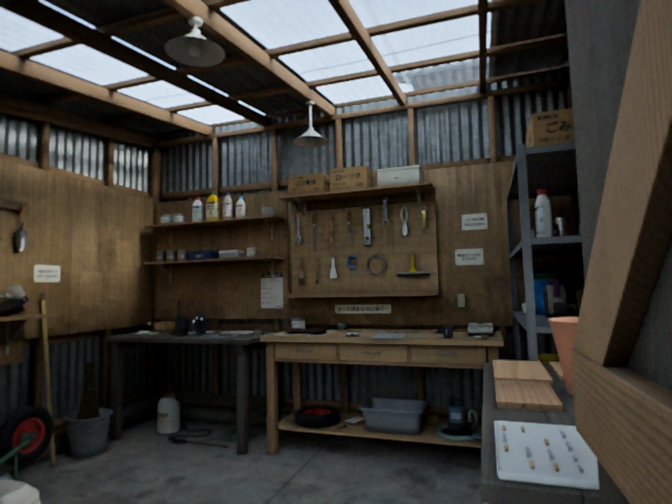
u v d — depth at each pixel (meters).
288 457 3.059
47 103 3.278
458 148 3.480
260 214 3.919
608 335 0.408
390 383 3.523
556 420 1.146
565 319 1.529
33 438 2.678
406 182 3.291
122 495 2.542
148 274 4.173
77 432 3.129
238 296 3.932
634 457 0.350
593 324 0.456
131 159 4.167
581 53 0.535
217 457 3.088
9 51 2.534
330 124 3.855
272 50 2.662
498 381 1.538
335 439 3.402
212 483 2.674
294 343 3.124
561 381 1.598
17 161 3.103
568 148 2.007
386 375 3.544
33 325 3.093
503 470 0.836
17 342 2.983
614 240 0.379
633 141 0.327
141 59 2.507
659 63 0.278
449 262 3.360
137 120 4.023
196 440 3.449
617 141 0.360
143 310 4.090
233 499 2.463
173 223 3.971
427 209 3.413
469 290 3.299
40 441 2.744
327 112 3.655
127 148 4.122
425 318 3.389
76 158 3.600
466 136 3.469
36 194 3.160
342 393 3.572
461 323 3.301
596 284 0.438
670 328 0.332
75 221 3.452
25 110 3.132
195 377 4.116
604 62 0.453
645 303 0.369
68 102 3.431
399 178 3.310
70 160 3.537
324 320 3.653
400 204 3.485
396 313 3.464
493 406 1.291
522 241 2.041
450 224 3.378
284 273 3.802
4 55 2.394
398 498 2.432
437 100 3.491
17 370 3.055
